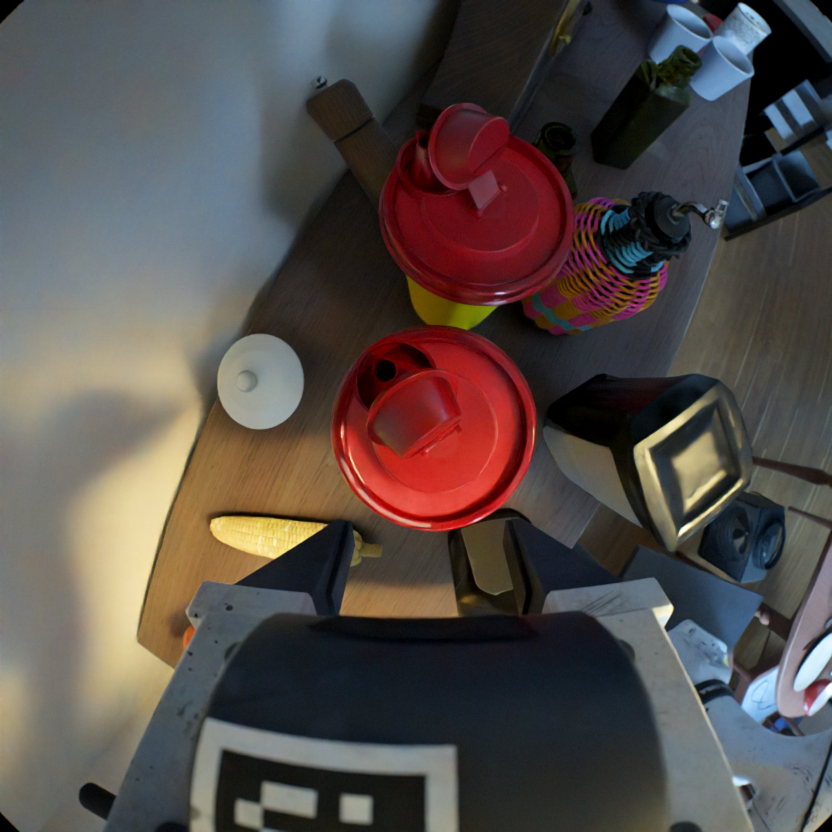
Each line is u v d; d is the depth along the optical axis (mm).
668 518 182
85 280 166
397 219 185
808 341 1208
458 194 175
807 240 1160
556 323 337
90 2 52
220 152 211
